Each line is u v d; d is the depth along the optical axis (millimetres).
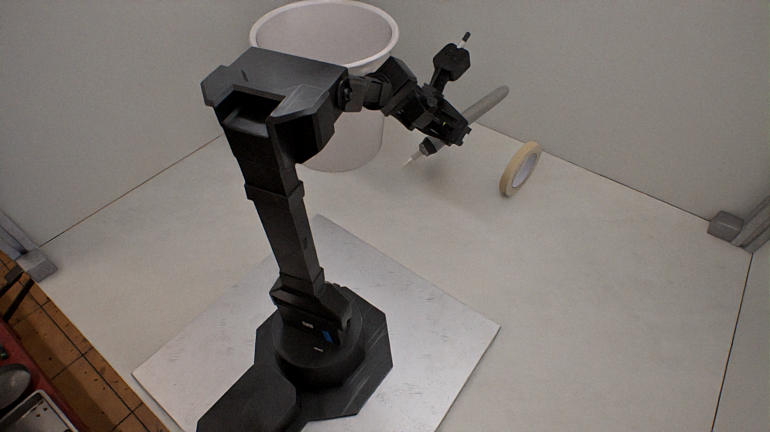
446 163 935
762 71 640
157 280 732
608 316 692
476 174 912
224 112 306
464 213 838
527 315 693
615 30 727
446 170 920
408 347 646
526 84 890
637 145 825
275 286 517
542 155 954
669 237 802
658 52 708
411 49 1018
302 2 859
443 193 874
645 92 758
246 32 918
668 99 742
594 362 642
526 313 695
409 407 588
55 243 782
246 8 891
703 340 666
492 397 607
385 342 641
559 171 920
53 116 697
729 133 716
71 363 1566
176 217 826
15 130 663
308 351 555
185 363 627
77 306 698
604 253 776
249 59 337
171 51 805
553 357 646
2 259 1868
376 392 601
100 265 751
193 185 884
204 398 594
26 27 615
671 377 628
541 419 588
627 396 609
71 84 696
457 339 655
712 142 741
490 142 983
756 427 494
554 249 781
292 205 359
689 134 756
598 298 714
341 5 868
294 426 563
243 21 900
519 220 827
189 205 847
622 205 855
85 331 669
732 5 615
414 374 619
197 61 858
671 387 618
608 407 599
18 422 1242
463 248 781
